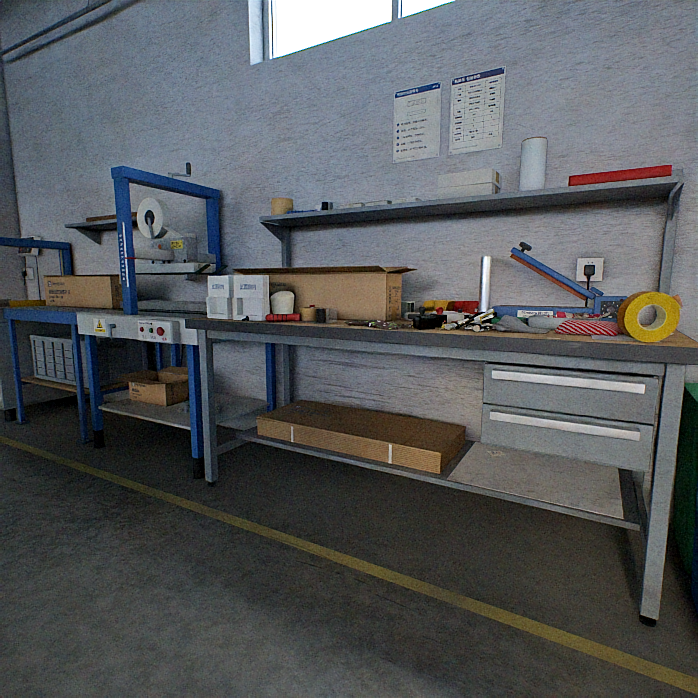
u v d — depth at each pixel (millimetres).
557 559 1451
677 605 1248
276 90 2296
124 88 2864
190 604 1246
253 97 2373
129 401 2503
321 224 2263
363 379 2255
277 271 1899
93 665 1049
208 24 2461
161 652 1085
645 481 1697
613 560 1448
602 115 1619
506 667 1044
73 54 3074
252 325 1667
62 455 2327
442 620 1187
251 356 2614
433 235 1983
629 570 1398
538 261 1615
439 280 1995
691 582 1296
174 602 1254
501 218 1833
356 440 1791
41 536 1583
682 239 1550
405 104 1968
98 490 1932
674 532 1575
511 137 1777
